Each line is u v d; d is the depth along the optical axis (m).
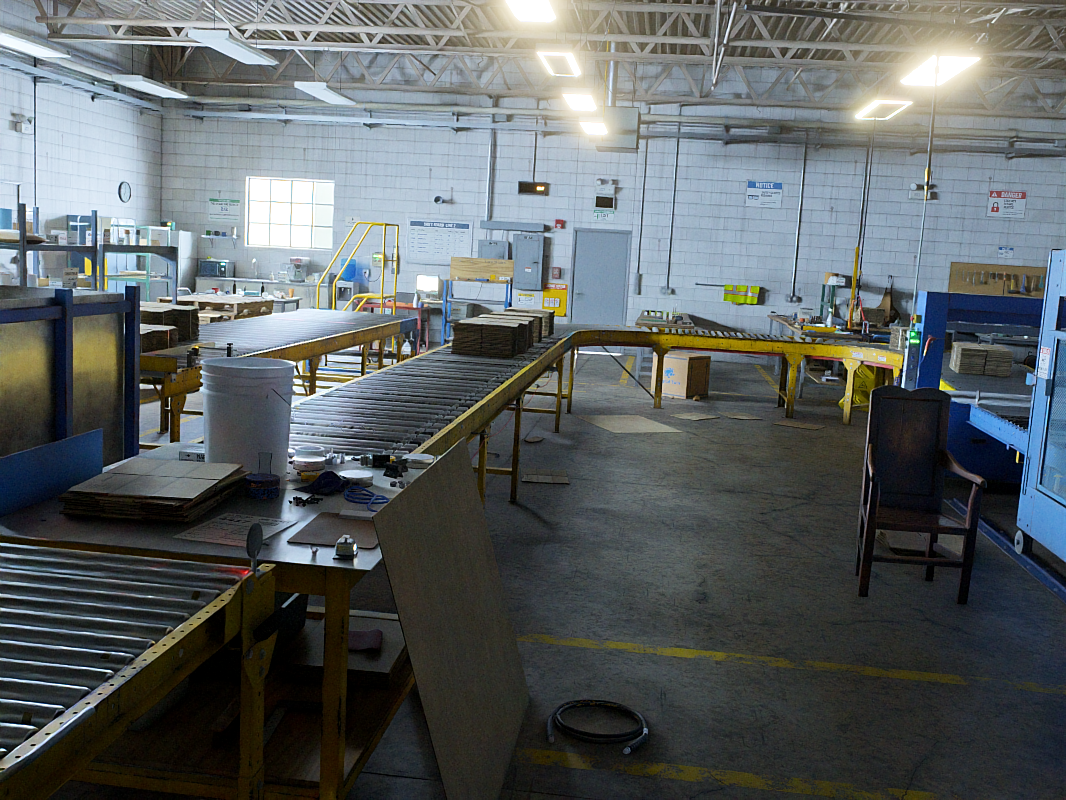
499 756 3.254
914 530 5.252
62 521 2.750
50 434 4.984
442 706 2.795
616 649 4.400
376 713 3.101
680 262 17.719
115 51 16.810
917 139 17.009
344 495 3.179
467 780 2.866
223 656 3.243
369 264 18.375
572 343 10.962
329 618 2.573
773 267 17.543
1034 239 16.983
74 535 2.631
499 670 3.501
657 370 11.676
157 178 18.515
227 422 3.286
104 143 16.695
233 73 18.241
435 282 18.028
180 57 17.986
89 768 2.717
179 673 2.061
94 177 16.479
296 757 2.806
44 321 4.867
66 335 4.951
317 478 3.277
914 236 17.205
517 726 3.575
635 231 17.745
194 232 18.451
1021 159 16.854
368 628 3.625
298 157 18.289
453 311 17.587
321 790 2.634
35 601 2.154
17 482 2.814
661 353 11.636
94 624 2.055
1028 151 16.469
